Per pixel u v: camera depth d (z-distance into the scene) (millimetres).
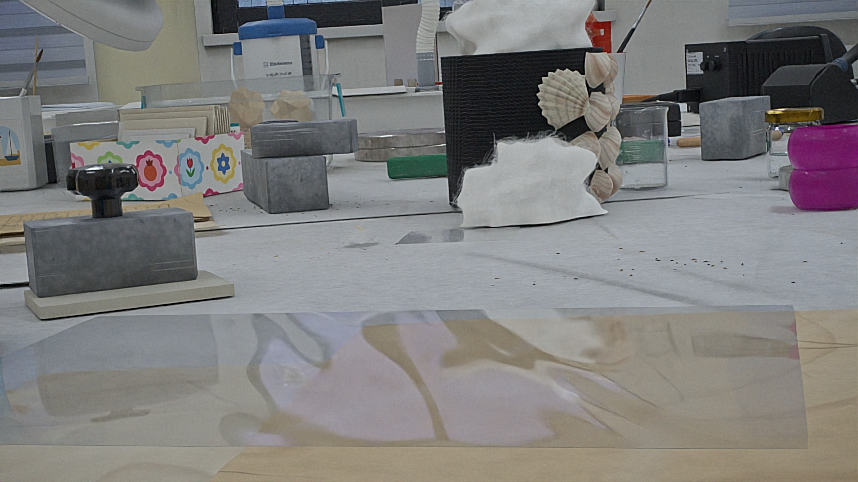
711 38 5570
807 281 625
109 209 694
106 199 693
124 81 3285
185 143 1224
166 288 680
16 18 5341
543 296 631
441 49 5467
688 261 704
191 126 1273
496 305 616
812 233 776
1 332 626
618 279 658
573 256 747
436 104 1789
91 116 1683
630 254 740
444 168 1293
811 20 5530
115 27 1336
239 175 1289
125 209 1123
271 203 1055
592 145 958
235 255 840
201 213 1049
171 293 670
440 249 806
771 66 1895
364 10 5525
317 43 2292
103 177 682
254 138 1077
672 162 1301
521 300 625
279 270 765
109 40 1341
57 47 5286
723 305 578
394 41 3496
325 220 994
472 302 628
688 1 5543
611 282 652
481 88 959
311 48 2274
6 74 5312
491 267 728
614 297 618
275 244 881
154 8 1420
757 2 5537
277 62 2242
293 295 678
